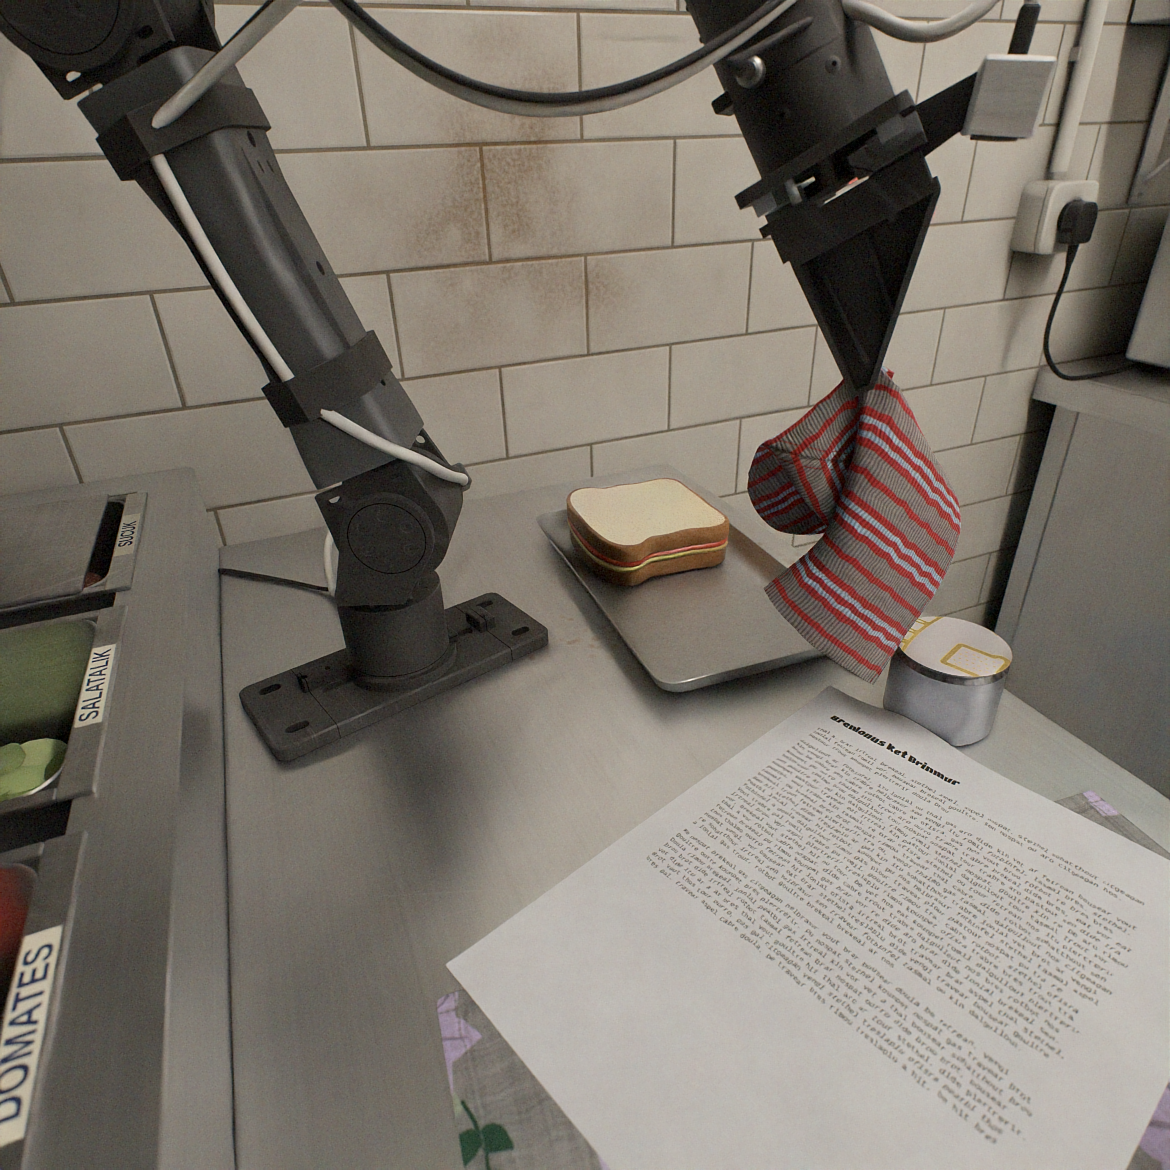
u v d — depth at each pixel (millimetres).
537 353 817
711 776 421
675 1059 291
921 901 347
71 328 649
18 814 315
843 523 401
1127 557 1074
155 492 601
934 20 823
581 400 861
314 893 363
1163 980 312
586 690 491
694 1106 277
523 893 359
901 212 348
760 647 523
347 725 457
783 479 426
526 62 692
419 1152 268
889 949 328
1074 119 924
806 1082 283
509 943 336
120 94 326
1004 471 1191
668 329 863
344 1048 300
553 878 366
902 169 323
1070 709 1211
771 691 484
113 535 592
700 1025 302
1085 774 414
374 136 672
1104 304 1113
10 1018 232
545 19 683
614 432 895
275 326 373
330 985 323
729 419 949
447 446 824
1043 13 869
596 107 297
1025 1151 262
